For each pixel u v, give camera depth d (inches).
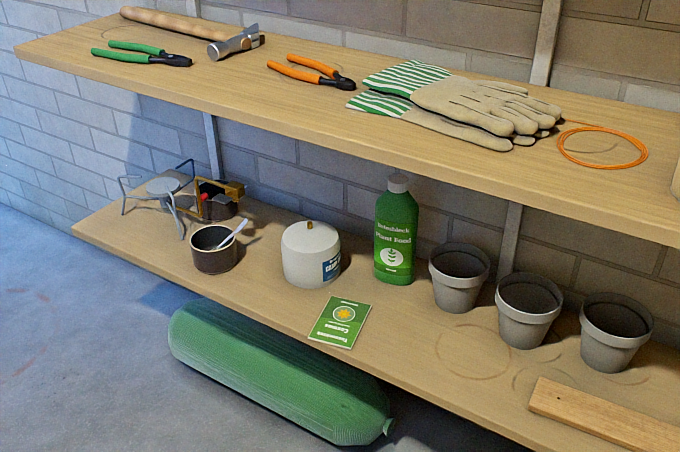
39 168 73.39
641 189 25.57
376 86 33.09
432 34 37.50
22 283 70.19
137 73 37.27
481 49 36.29
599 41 32.54
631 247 37.31
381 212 40.64
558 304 37.60
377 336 39.58
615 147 28.60
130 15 45.40
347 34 40.80
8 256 74.39
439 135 29.89
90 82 59.18
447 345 38.83
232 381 53.73
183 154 56.83
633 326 37.01
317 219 51.30
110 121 60.58
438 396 35.62
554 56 34.19
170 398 56.42
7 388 57.69
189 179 56.21
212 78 36.42
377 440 52.40
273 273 44.96
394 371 37.16
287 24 43.06
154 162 59.96
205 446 52.19
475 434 52.73
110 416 54.88
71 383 58.05
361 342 39.17
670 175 26.46
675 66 31.17
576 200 24.97
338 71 35.91
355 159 45.79
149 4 49.54
